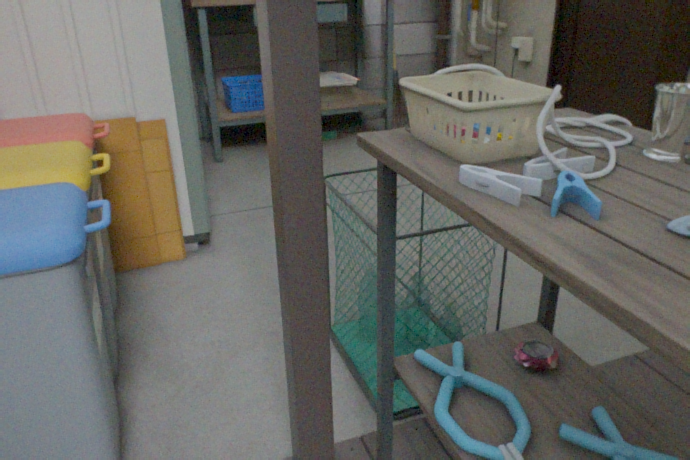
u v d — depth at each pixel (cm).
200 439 126.2
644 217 58.6
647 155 76.8
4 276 88.9
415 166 75.1
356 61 362.8
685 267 48.9
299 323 96.8
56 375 100.1
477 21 346.7
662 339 40.7
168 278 192.8
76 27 169.5
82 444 108.1
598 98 269.5
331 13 298.8
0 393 97.8
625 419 90.9
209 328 165.3
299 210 88.6
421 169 74.0
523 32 308.9
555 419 91.3
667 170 71.5
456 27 344.8
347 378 143.9
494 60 319.6
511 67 323.5
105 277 146.8
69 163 123.4
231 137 353.3
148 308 175.9
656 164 73.7
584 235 55.1
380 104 329.2
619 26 251.3
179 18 178.4
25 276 90.8
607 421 87.2
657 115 74.7
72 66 173.1
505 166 74.3
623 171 71.6
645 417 91.2
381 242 93.2
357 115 376.7
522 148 76.5
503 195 63.3
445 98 73.5
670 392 135.8
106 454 112.0
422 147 82.9
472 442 84.3
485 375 101.4
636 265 49.5
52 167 120.2
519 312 169.3
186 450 123.4
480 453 83.5
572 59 280.9
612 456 82.2
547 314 113.4
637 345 153.6
